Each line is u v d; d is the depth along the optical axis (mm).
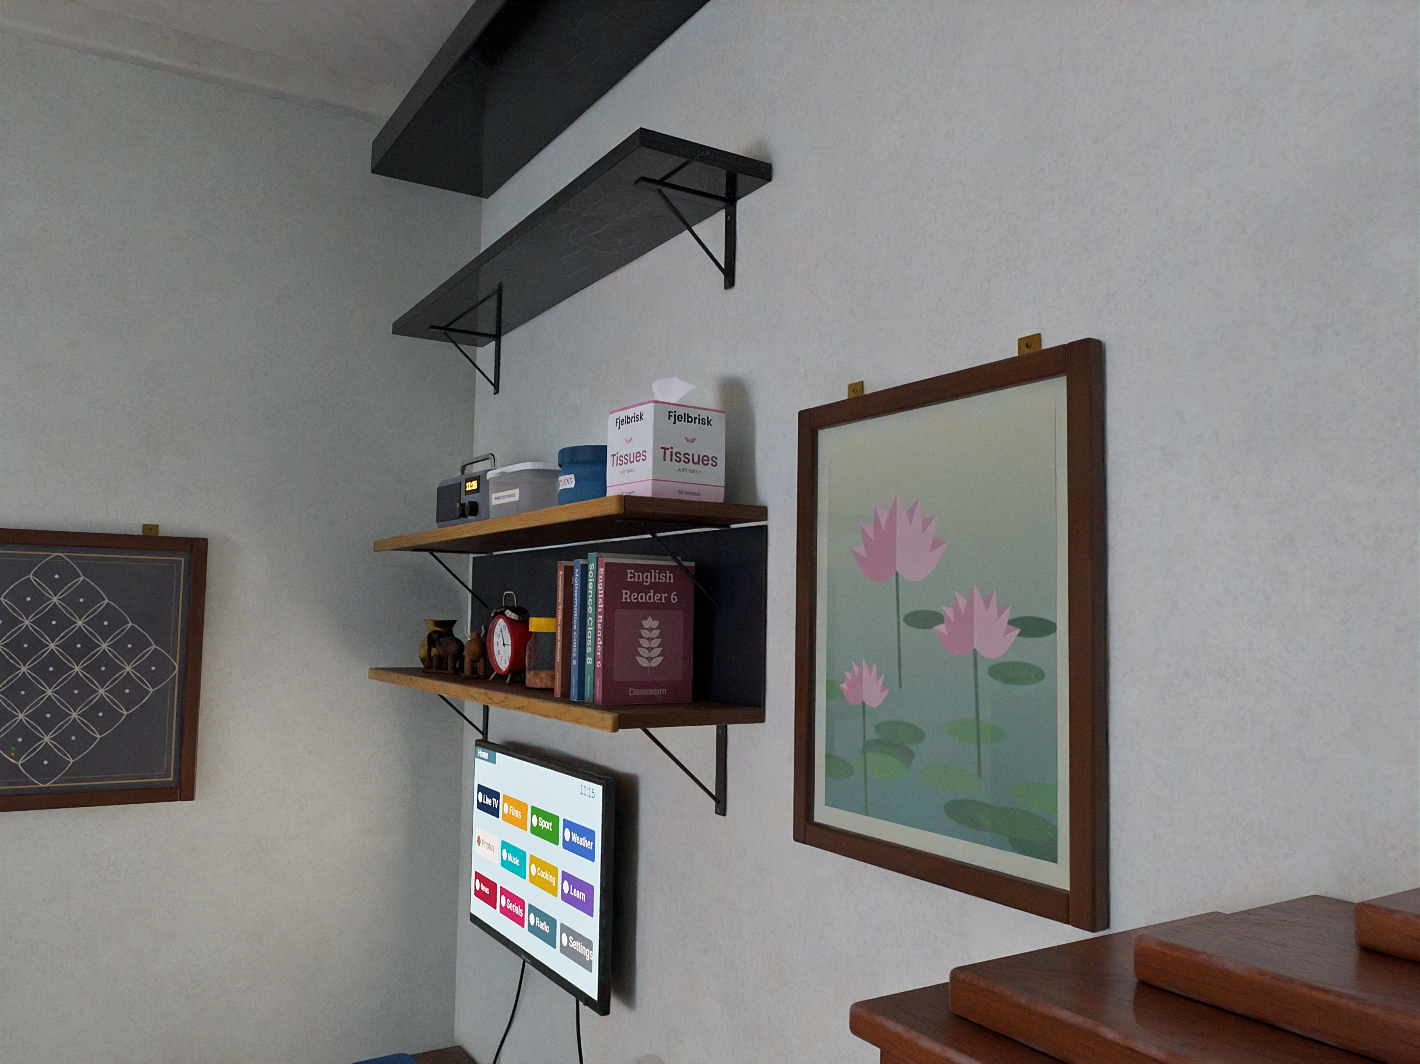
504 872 1958
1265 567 840
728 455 1511
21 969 1914
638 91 1814
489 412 2337
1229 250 880
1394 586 758
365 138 2323
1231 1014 623
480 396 2391
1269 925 701
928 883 1132
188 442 2108
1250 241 865
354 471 2273
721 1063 1442
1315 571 806
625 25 1692
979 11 1139
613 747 1757
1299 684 811
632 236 1674
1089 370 967
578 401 1948
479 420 2388
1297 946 655
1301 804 805
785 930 1338
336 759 2221
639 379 1752
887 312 1240
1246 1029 599
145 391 2073
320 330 2252
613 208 1560
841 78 1338
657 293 1716
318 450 2237
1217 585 873
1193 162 913
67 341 2008
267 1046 2120
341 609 2243
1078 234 1013
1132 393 953
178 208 2121
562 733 1928
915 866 1118
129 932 2007
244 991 2104
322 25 2076
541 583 2025
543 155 2158
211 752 2099
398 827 2279
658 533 1669
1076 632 962
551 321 2074
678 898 1559
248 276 2183
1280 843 816
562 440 1998
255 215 2197
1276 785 822
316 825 2193
